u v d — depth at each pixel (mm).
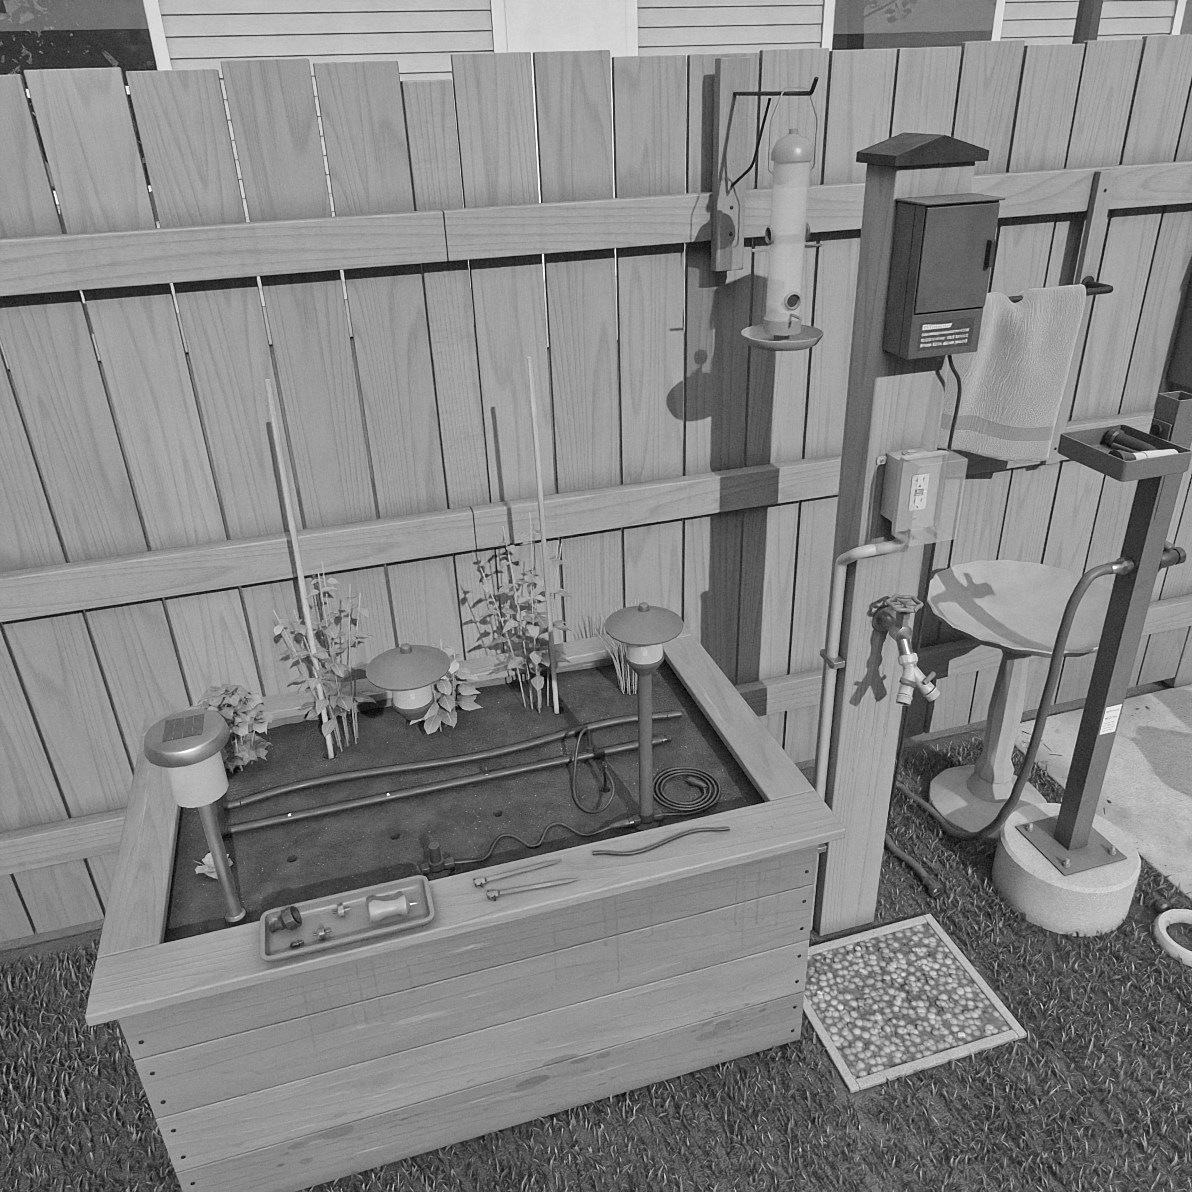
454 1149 1800
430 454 2023
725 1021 1871
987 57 2003
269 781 1915
